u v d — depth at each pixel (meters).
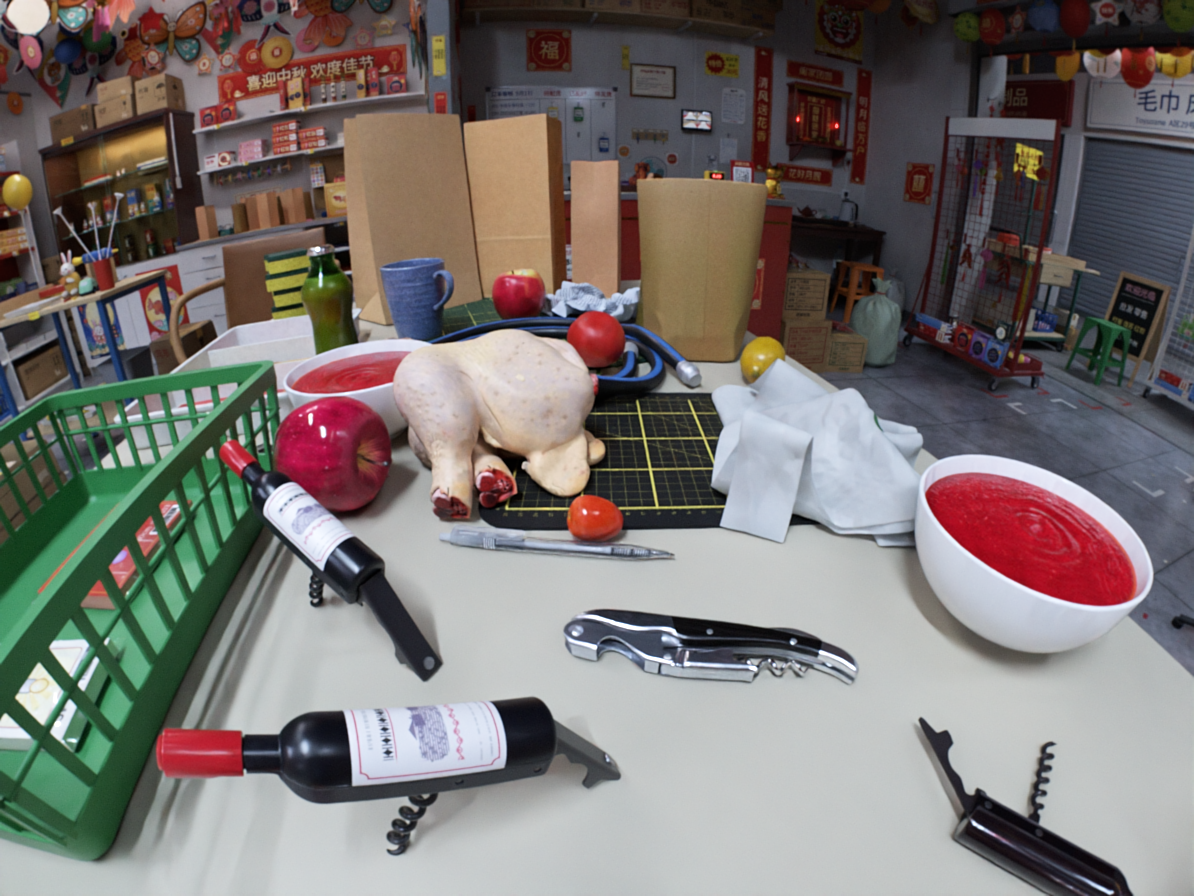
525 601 0.277
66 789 0.141
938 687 0.214
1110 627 0.173
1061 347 3.565
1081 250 5.184
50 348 2.778
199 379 0.327
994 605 0.195
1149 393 2.833
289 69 2.934
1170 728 0.160
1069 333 3.596
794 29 3.471
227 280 1.819
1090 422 2.311
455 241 0.848
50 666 0.119
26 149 2.403
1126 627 0.223
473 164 0.829
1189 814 0.121
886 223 4.110
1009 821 0.137
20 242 2.376
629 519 0.338
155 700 0.180
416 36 2.163
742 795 0.179
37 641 0.113
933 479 0.274
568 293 0.815
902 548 0.309
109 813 0.131
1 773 0.086
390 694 0.220
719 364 0.610
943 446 2.046
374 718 0.128
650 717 0.214
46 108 2.407
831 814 0.167
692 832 0.166
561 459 0.364
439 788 0.132
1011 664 0.218
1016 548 0.219
